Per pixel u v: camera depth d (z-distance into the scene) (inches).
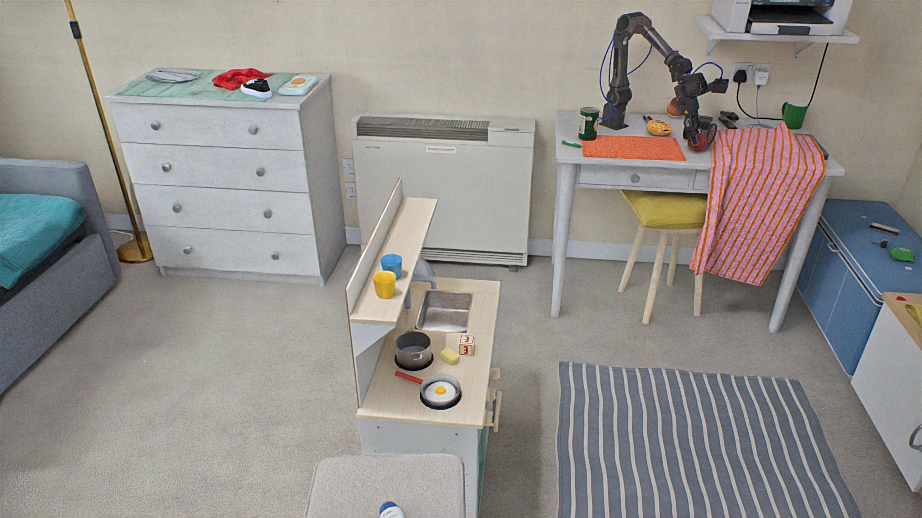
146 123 102.84
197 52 113.05
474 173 112.05
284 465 82.46
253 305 111.97
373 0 105.23
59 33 114.06
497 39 106.24
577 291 115.99
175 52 113.50
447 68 109.63
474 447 61.98
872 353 86.48
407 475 50.16
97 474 81.14
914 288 88.66
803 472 81.54
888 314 83.25
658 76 106.44
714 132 97.56
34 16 112.96
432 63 109.47
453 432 61.24
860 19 98.71
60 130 124.09
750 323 108.17
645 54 104.87
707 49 103.27
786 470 81.81
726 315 110.05
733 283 118.39
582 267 122.83
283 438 86.30
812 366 99.02
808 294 110.21
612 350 102.07
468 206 115.51
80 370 97.59
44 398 92.51
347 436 86.65
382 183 115.04
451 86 111.16
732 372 97.79
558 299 107.27
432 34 106.99
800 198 92.03
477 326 72.50
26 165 104.48
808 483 80.10
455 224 117.71
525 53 106.90
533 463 82.90
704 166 91.28
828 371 98.07
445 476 50.12
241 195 107.78
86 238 108.01
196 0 108.40
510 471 81.80
